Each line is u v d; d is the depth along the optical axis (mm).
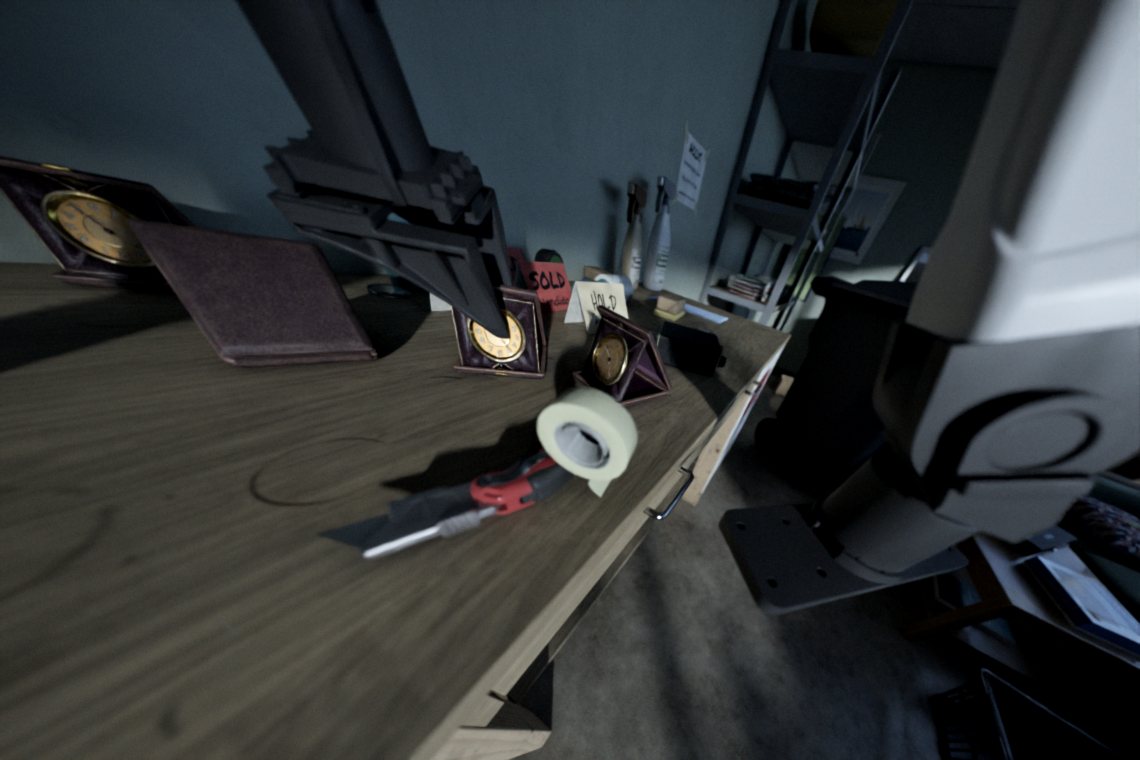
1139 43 56
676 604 1028
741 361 496
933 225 2354
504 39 402
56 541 102
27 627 85
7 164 191
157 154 251
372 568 118
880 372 147
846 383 1353
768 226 1584
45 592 91
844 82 941
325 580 111
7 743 70
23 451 122
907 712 930
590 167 607
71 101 217
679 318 656
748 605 1090
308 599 106
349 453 160
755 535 170
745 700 851
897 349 132
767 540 169
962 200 91
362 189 151
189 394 165
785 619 1081
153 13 226
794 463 1719
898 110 2136
